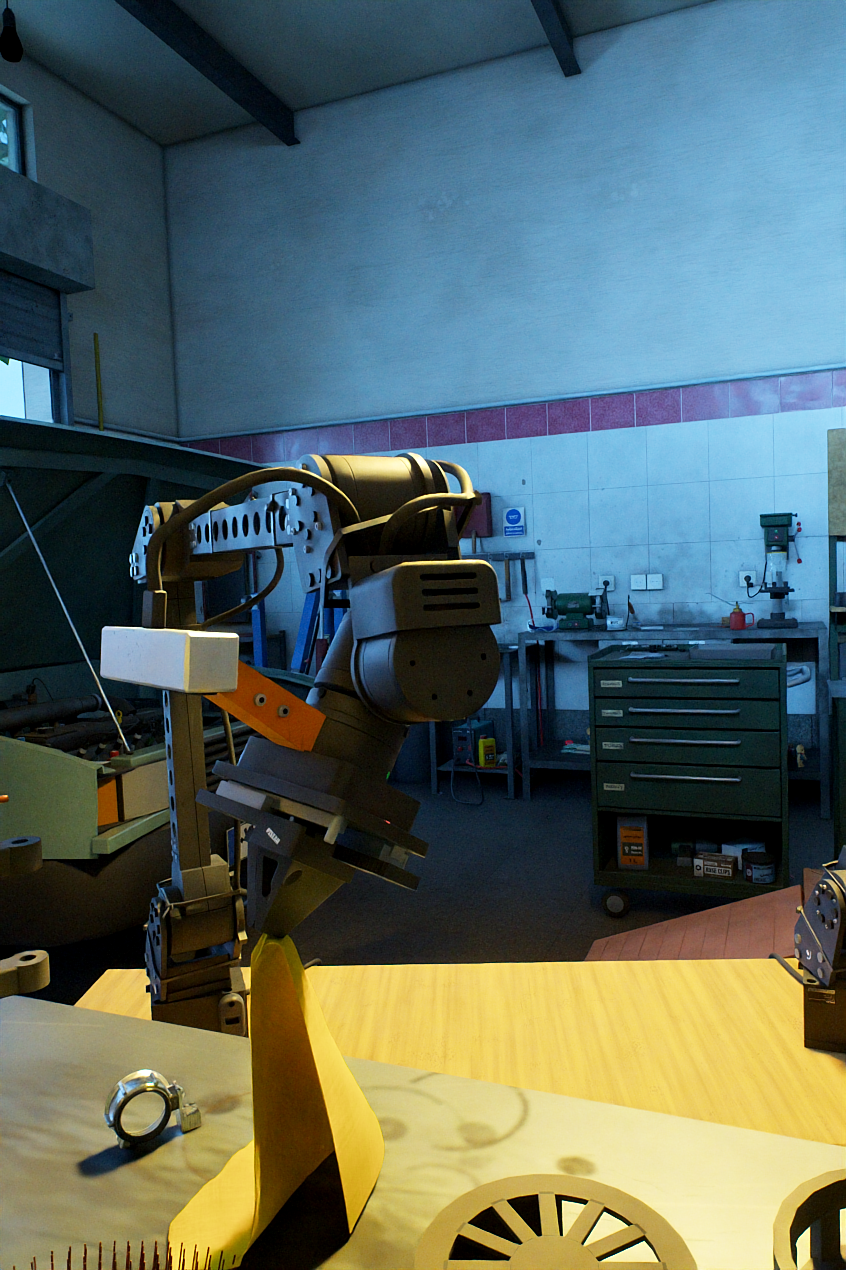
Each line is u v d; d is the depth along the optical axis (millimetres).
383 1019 1005
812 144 4625
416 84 5393
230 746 911
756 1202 463
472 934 3034
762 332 4775
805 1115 801
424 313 5475
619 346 5057
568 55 4852
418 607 405
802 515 4754
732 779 2871
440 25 4870
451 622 412
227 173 5917
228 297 5980
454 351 5420
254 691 427
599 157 5026
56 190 5190
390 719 449
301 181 5721
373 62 5194
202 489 3467
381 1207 470
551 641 5293
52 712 3060
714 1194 470
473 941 2975
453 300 5400
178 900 905
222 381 6043
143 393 5871
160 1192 488
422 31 4917
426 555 468
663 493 5011
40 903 2306
